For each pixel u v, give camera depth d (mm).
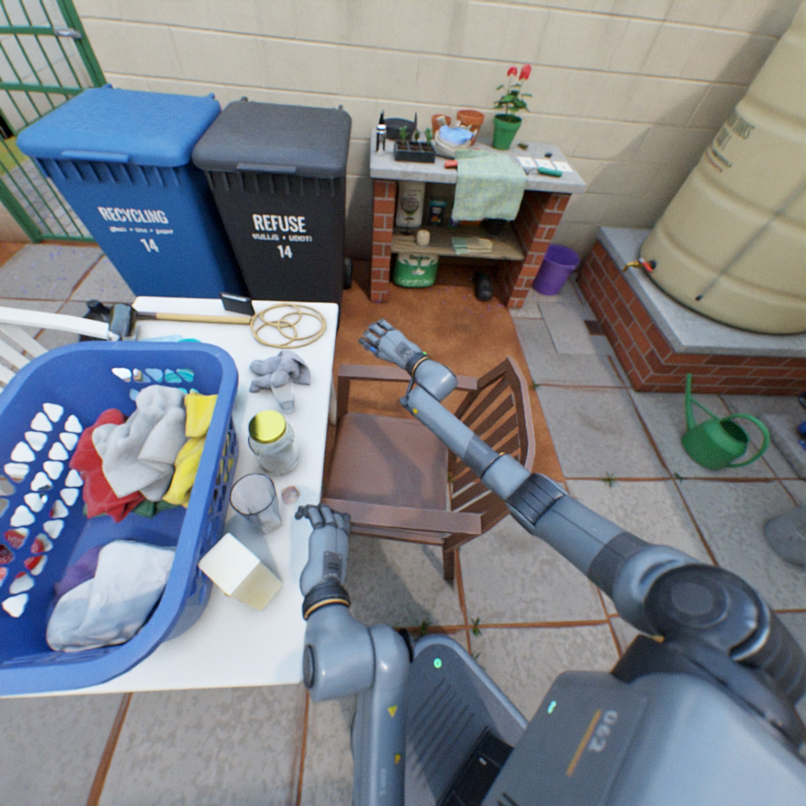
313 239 1654
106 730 1116
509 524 1612
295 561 786
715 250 1763
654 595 371
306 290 1897
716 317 1896
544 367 2208
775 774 237
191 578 523
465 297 2557
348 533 606
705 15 1730
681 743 249
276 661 678
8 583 629
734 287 1778
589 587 1480
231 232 1612
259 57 1794
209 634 694
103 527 789
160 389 713
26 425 680
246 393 1038
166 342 771
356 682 407
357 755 442
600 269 2492
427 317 2396
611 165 2245
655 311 1979
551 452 1857
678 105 2011
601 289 2479
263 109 1625
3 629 608
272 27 1710
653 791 236
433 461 1299
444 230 2333
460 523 920
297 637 704
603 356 2312
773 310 1768
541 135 2103
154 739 1112
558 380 2154
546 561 1529
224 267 1905
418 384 851
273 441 787
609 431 1962
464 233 2331
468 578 1465
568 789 284
